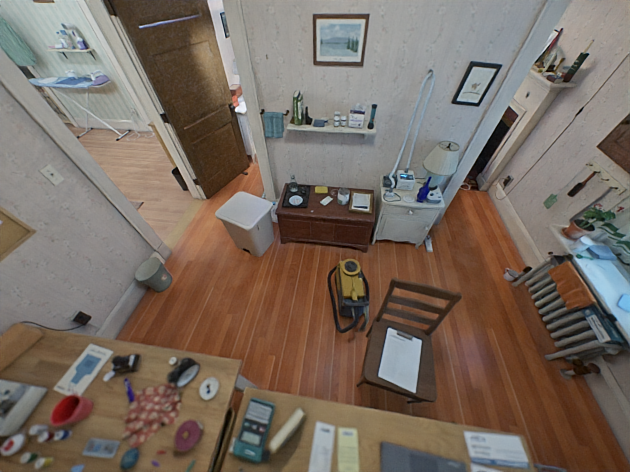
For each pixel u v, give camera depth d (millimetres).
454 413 1590
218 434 980
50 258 1459
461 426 971
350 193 2331
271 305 2109
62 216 1500
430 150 2058
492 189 2961
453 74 1620
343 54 1605
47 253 1442
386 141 2054
